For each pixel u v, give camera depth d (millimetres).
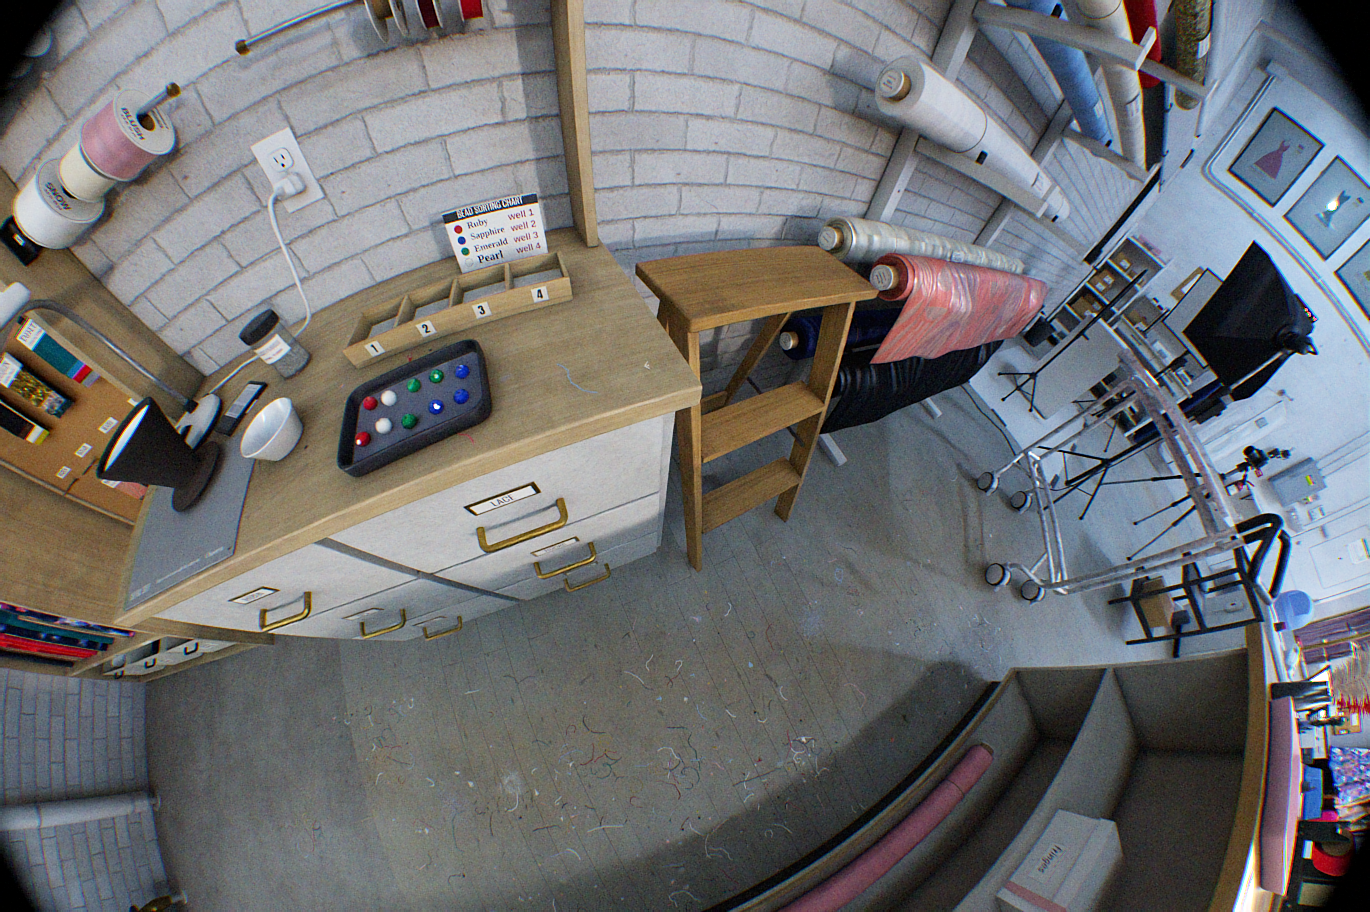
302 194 218
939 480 1281
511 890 463
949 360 979
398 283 390
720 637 916
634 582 980
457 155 308
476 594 598
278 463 219
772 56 309
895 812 546
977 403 1625
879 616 967
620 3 201
